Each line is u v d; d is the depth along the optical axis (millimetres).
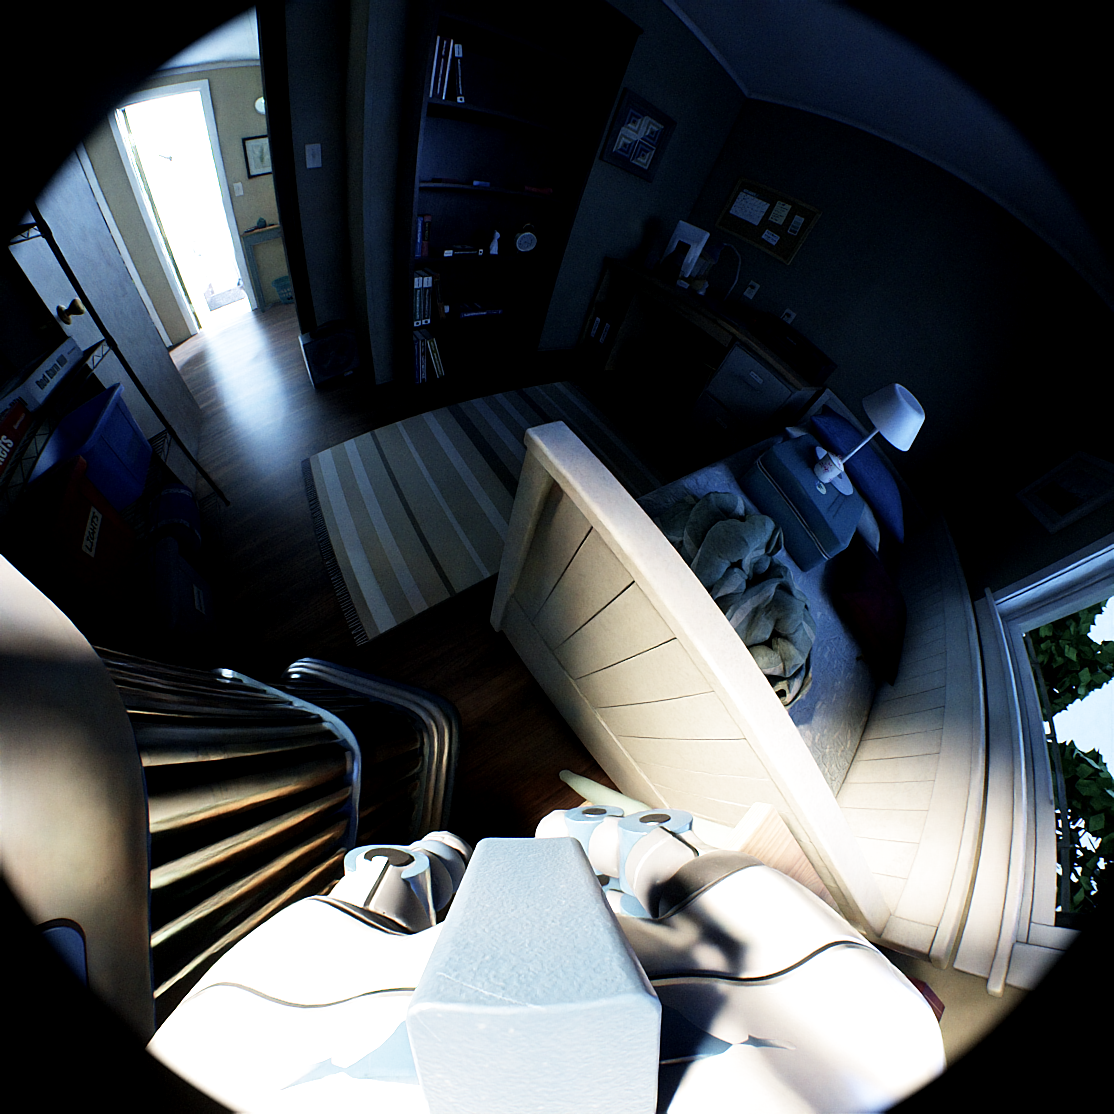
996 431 527
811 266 893
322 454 1092
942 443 806
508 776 794
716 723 319
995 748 201
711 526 539
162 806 52
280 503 954
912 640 644
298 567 883
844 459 658
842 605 660
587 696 625
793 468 654
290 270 801
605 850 70
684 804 492
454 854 79
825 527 612
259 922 76
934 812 217
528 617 686
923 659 544
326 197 600
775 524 490
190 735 97
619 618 395
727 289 1358
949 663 432
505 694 907
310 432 1131
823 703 550
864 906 147
